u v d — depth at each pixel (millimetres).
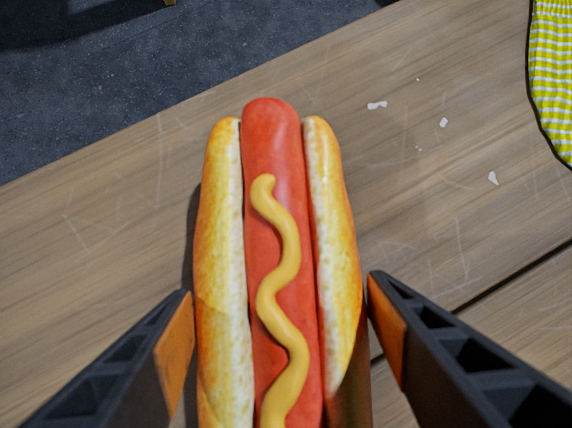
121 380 62
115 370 65
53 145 921
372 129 144
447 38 152
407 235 138
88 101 944
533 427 55
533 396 54
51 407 57
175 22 993
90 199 133
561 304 137
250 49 993
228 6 1010
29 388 122
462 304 135
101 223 132
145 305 128
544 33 151
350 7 1030
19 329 125
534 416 54
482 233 139
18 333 125
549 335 134
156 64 971
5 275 128
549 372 132
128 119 942
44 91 942
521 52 153
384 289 90
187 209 135
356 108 145
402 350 76
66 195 133
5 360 123
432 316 78
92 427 51
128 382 61
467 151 144
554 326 135
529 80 149
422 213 139
